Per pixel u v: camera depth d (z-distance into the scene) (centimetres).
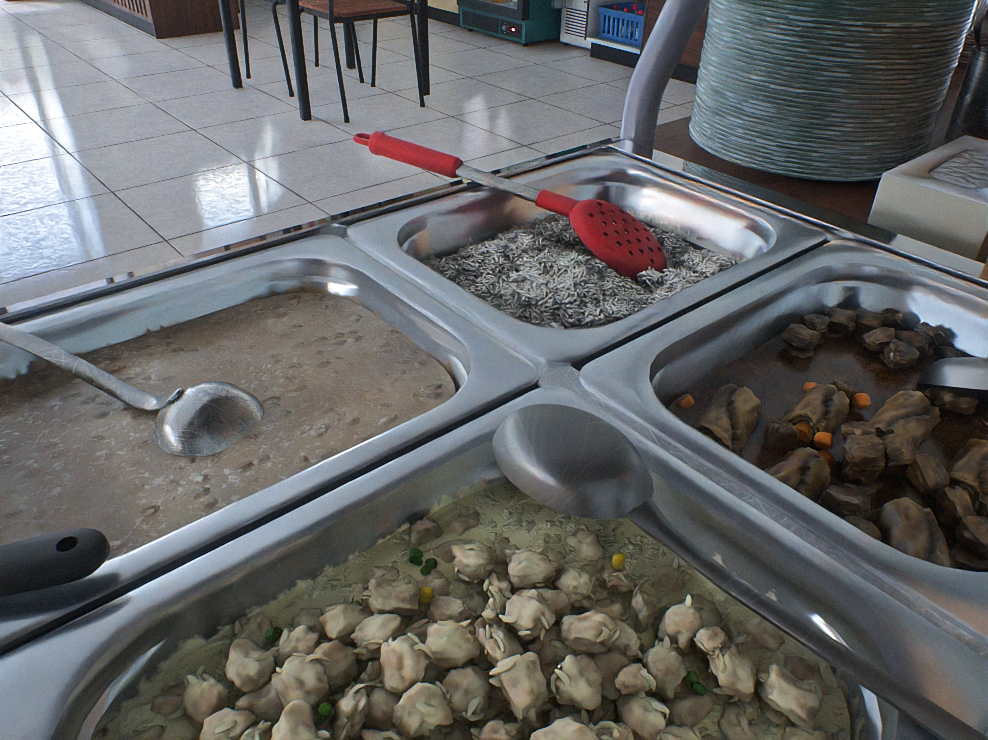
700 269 66.4
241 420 46.2
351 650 32.5
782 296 58.0
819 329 57.7
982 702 29.5
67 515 40.3
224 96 385.3
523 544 39.3
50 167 299.9
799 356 57.0
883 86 85.0
